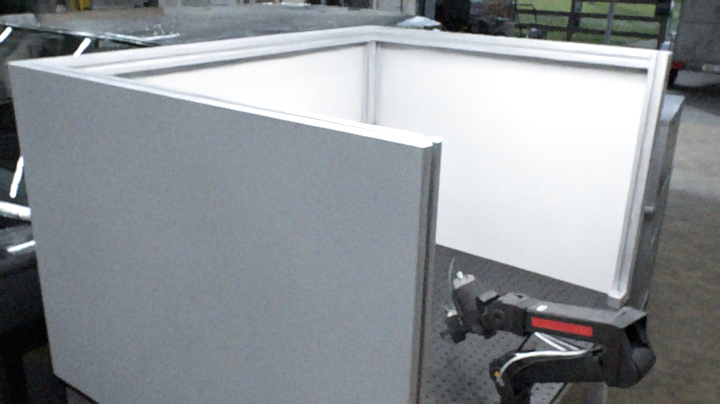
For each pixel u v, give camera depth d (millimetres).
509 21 15625
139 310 1213
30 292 1594
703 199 5070
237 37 2372
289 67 1906
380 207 818
